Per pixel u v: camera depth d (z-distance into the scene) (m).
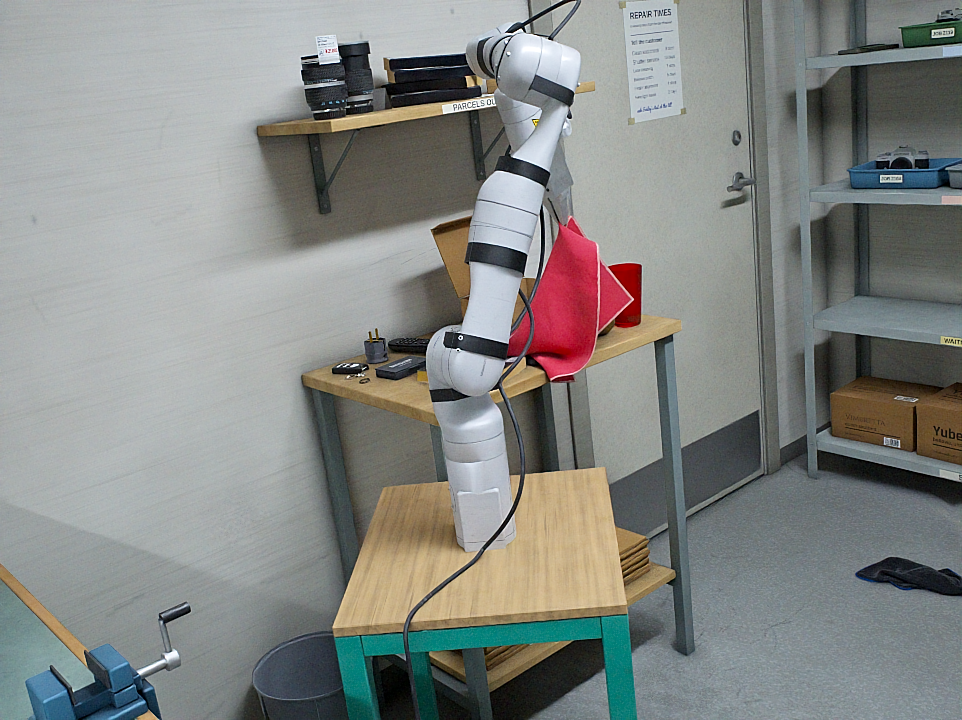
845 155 3.165
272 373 2.050
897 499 2.991
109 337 1.825
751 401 3.157
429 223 2.252
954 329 2.780
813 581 2.608
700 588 2.641
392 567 1.499
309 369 2.105
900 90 2.978
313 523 2.165
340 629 1.355
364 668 1.371
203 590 2.018
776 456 3.268
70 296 1.770
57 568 1.822
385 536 1.602
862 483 3.121
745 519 2.984
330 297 2.113
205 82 1.874
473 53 1.686
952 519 2.835
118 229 1.808
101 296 1.805
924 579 2.515
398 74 1.972
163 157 1.842
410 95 1.994
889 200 2.757
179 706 2.020
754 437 3.193
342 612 1.389
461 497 1.493
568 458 2.653
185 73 1.847
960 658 2.229
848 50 2.750
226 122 1.911
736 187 2.848
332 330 2.128
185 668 2.016
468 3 2.237
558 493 1.681
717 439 3.067
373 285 2.179
